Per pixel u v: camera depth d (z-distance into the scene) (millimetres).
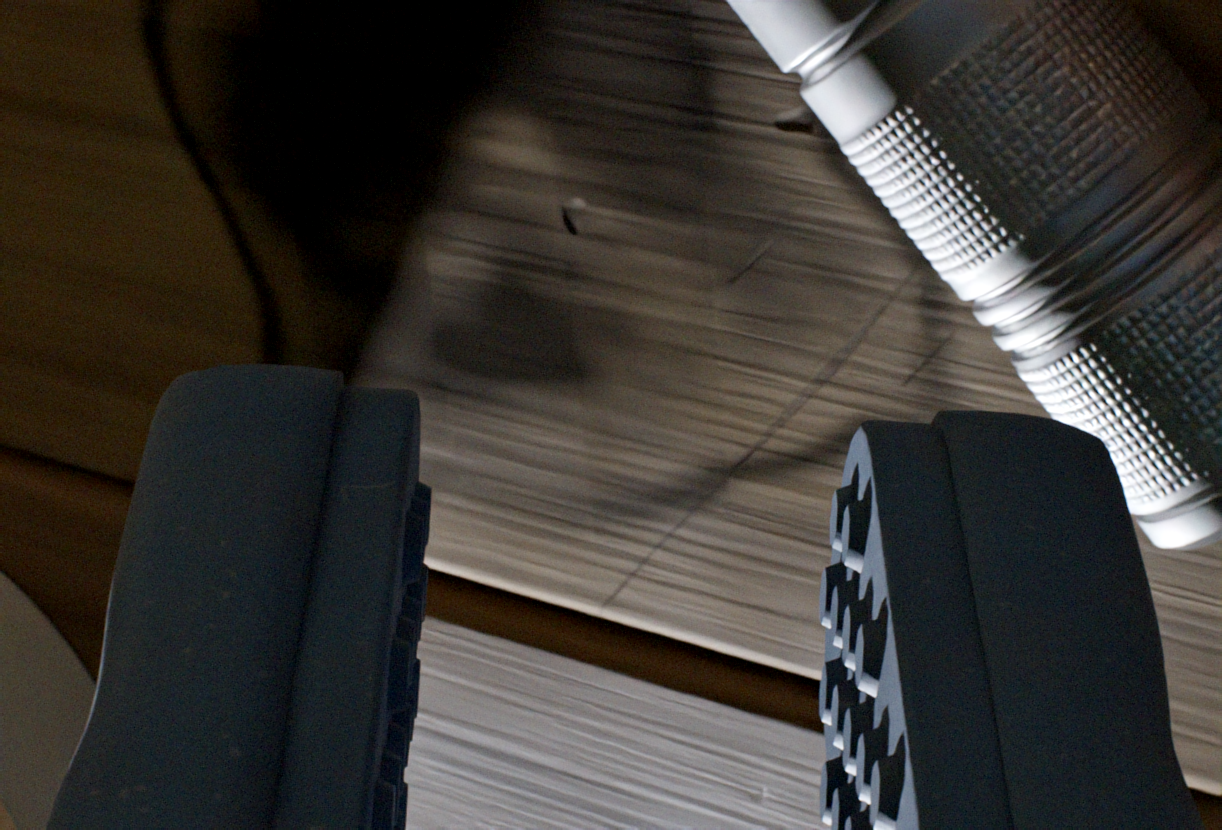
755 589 310
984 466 117
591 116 288
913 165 237
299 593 107
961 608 110
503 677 340
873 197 274
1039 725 104
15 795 372
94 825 96
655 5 277
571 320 304
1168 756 105
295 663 104
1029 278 237
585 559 322
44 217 343
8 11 328
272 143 315
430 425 325
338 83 305
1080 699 105
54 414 361
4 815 371
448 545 333
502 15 288
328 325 326
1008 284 239
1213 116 251
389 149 306
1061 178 232
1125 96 233
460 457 325
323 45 303
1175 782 103
